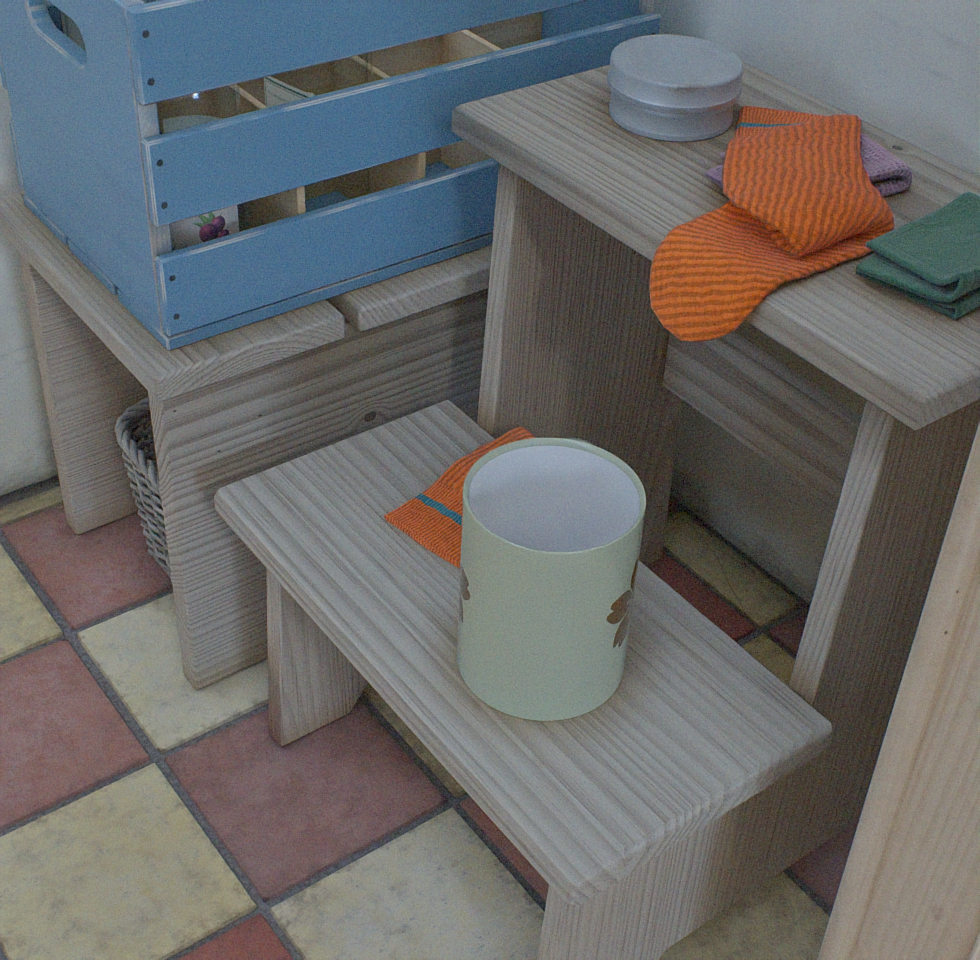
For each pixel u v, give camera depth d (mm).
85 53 895
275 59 859
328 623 861
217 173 876
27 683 1106
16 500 1270
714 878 879
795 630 1188
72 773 1039
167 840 997
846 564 776
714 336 753
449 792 1044
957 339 713
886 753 665
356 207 954
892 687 893
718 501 1263
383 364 1044
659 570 1238
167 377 908
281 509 934
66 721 1077
